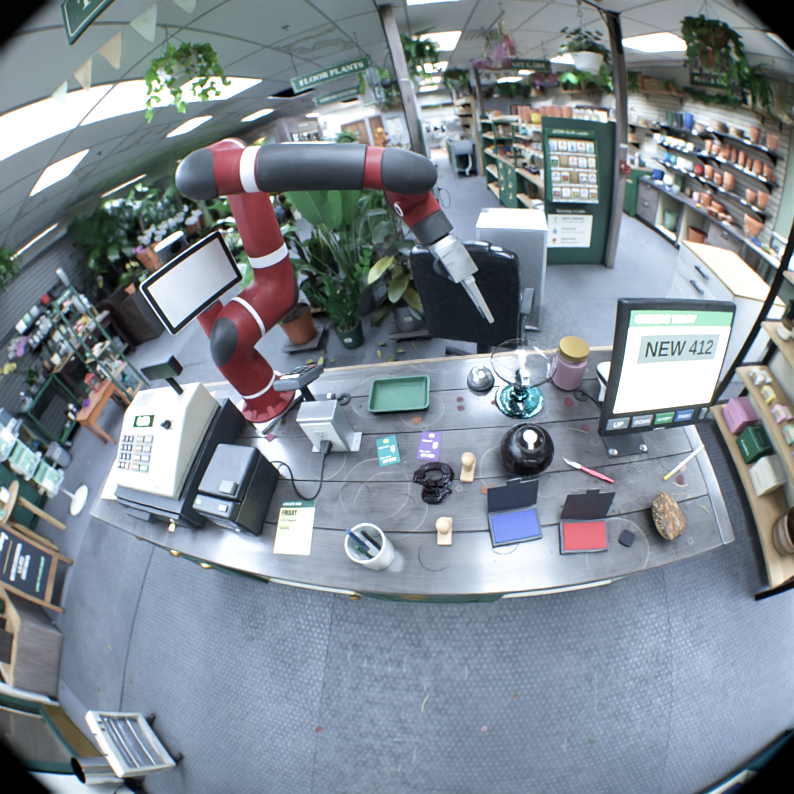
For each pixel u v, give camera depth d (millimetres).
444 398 890
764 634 478
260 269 726
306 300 3433
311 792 616
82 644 1100
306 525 714
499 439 765
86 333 3135
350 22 1373
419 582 579
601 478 620
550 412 779
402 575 596
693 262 1470
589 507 551
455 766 686
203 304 702
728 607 721
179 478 713
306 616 1313
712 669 554
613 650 877
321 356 2576
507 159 3575
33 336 2255
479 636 1116
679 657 700
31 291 2288
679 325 391
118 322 3765
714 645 636
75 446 2793
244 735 843
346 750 802
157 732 754
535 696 852
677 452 596
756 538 849
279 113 5299
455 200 5057
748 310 1101
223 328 695
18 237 1690
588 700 755
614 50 1068
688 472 552
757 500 875
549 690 853
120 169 2818
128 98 1064
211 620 1323
